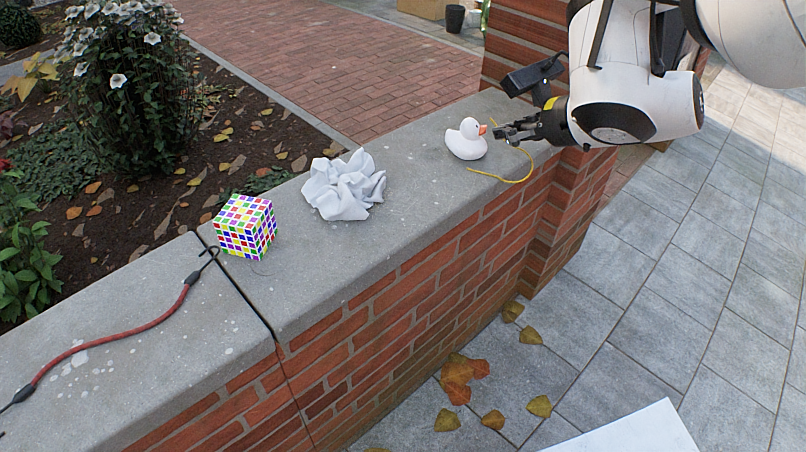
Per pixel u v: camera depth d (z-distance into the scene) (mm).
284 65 2601
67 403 414
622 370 1133
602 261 1455
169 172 1747
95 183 1675
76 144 1882
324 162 744
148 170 1654
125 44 1413
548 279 1348
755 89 2933
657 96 420
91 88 1528
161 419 448
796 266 1439
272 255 618
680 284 1376
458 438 995
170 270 585
